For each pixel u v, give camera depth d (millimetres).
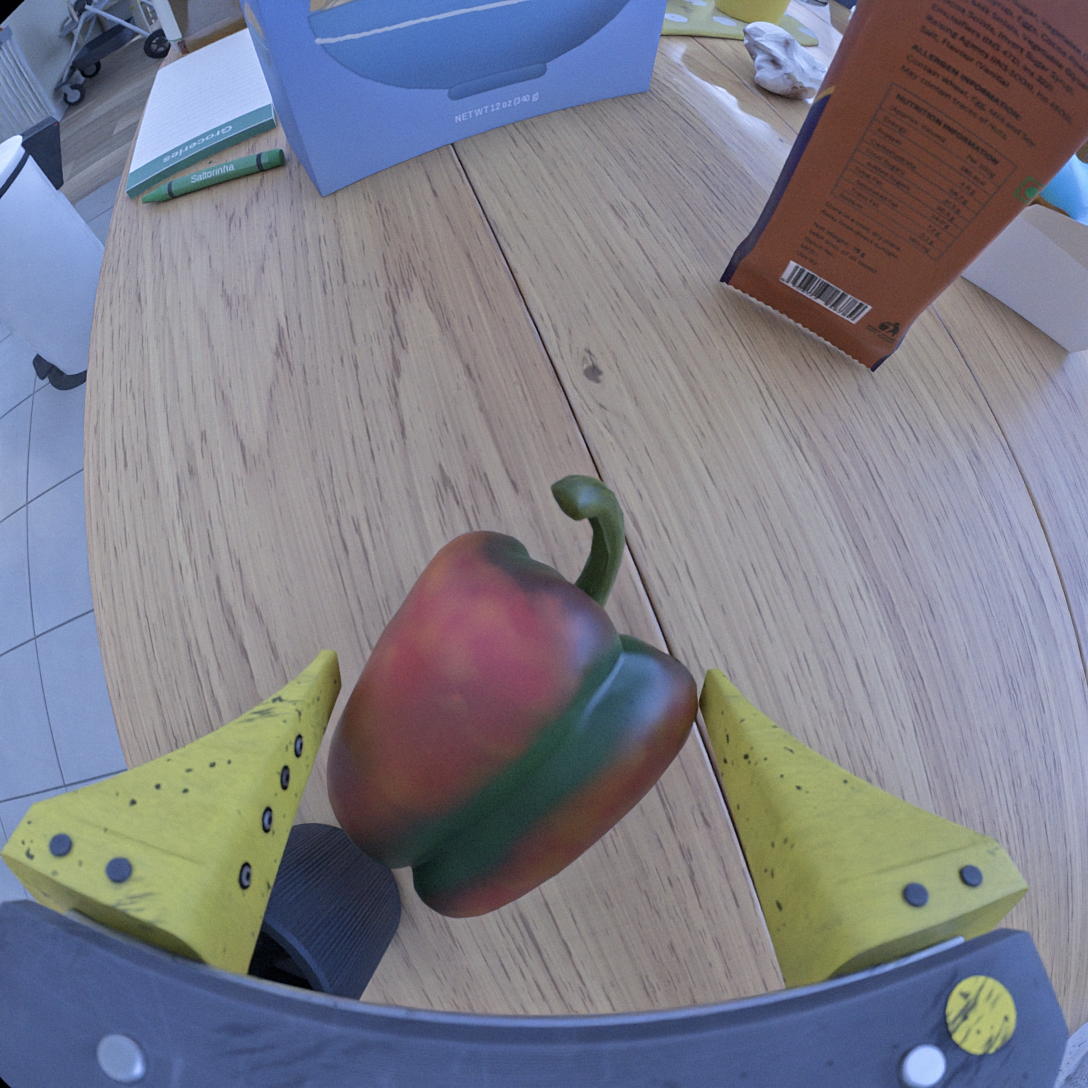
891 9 65
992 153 83
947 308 220
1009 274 203
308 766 99
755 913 155
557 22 176
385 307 198
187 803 66
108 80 1380
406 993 142
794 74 228
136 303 196
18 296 664
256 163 209
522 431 188
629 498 185
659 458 189
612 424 191
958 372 210
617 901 155
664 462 189
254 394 187
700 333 202
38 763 777
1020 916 153
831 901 62
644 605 177
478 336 196
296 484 180
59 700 817
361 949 107
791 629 178
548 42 186
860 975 54
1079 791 167
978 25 54
